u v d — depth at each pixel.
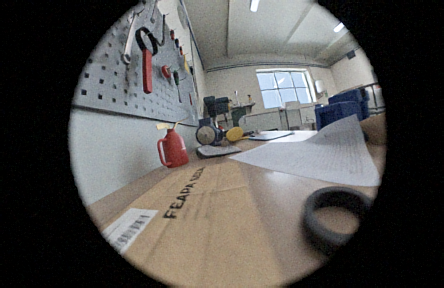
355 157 0.091
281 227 0.054
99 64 0.102
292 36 1.518
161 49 0.376
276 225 0.057
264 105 2.342
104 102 0.131
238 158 0.261
